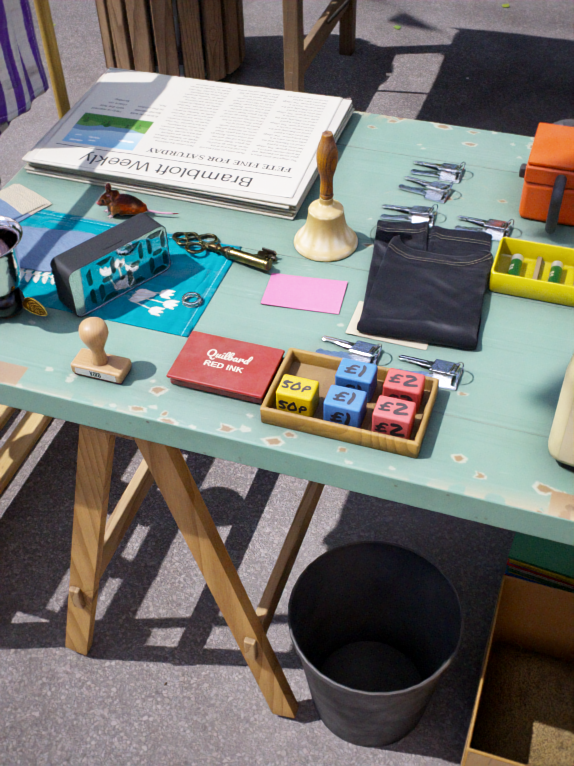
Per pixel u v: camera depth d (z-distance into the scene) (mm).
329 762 1529
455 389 1041
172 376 1045
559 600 1525
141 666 1654
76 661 1664
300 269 1197
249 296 1163
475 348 1081
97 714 1595
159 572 1787
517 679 1565
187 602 1741
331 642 1636
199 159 1332
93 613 1562
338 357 1053
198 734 1567
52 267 1114
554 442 940
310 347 1097
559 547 1686
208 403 1039
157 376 1070
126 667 1654
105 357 1058
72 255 1114
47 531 1860
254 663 1472
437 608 1511
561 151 1211
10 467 1793
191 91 1466
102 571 1557
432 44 3234
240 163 1323
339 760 1531
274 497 1904
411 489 965
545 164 1194
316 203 1194
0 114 1397
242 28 3019
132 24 2823
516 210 1273
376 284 1153
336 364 1055
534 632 1609
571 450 931
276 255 1218
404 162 1360
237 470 1955
